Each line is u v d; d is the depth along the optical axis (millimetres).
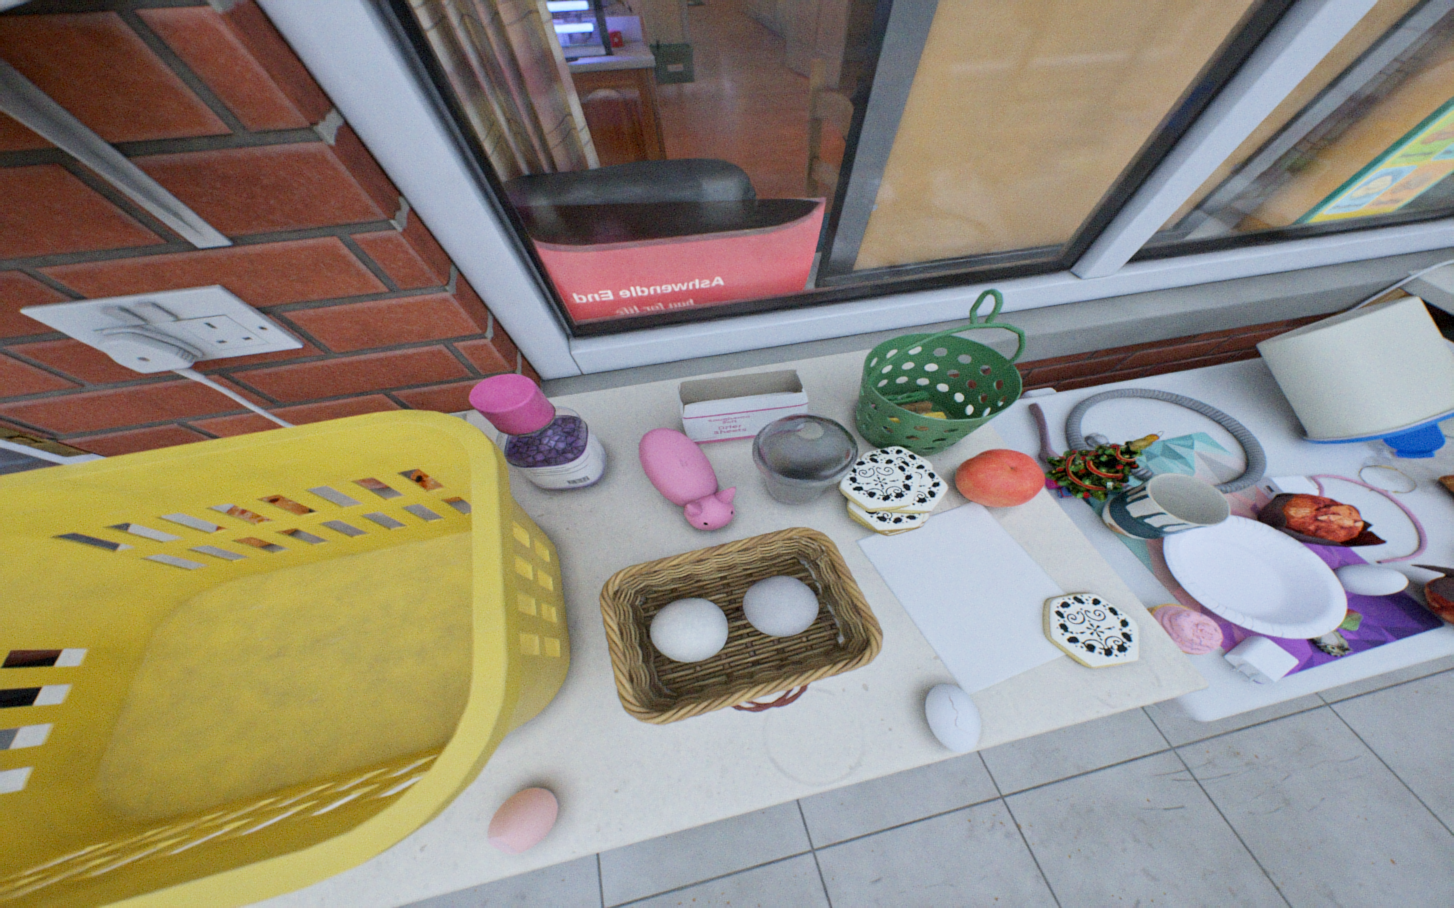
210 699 405
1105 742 1095
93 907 182
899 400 584
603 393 631
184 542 397
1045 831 998
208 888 184
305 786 351
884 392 613
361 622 444
